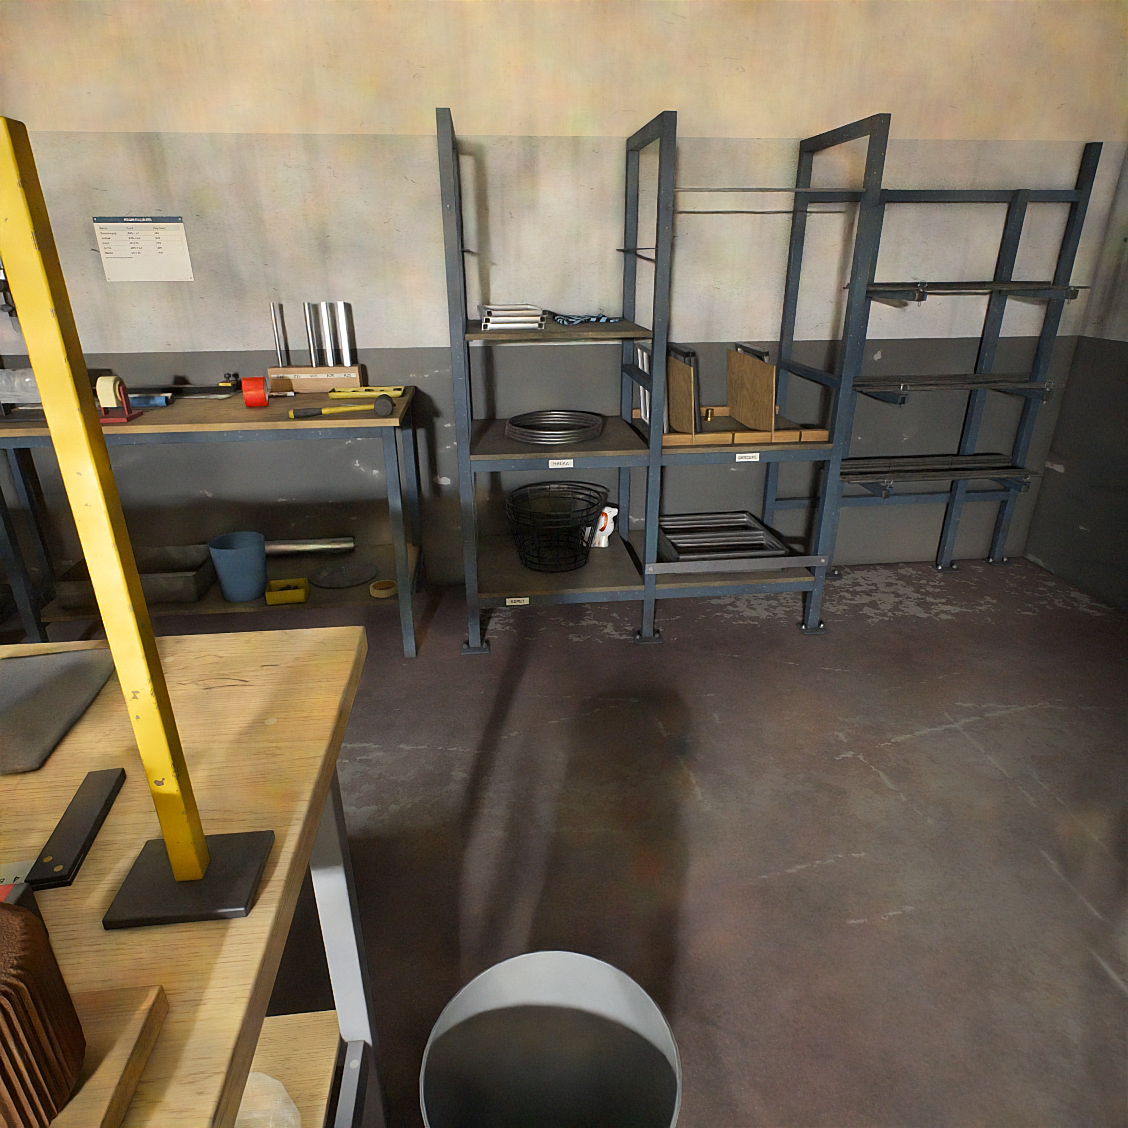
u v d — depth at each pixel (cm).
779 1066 129.4
